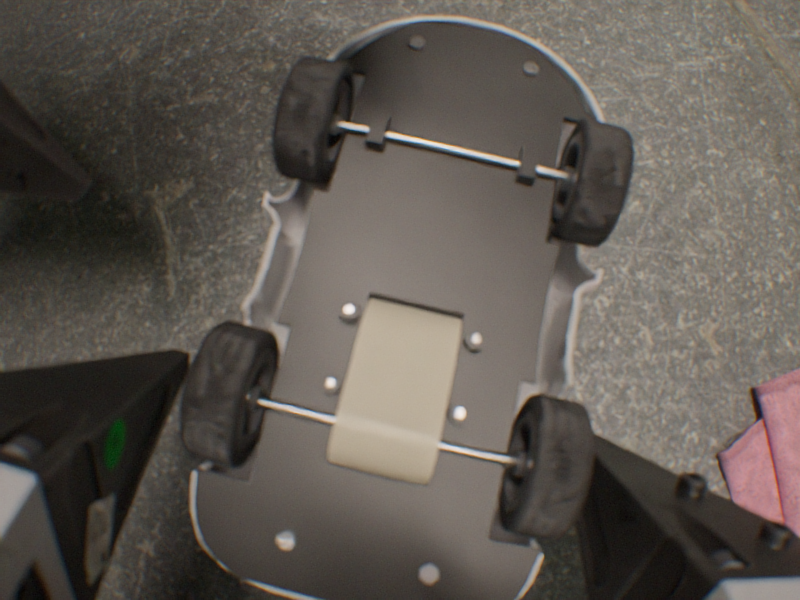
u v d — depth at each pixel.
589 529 0.109
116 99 0.212
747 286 0.200
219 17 0.223
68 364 0.096
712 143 0.215
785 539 0.080
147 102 0.212
